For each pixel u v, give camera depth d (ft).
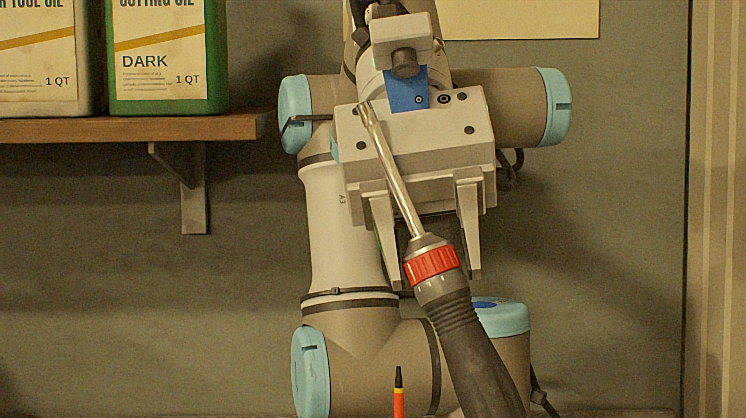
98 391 4.213
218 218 4.128
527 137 2.828
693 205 4.010
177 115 3.348
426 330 3.293
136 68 3.329
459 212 2.210
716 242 3.742
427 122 2.224
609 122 4.084
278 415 4.069
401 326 3.297
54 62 3.327
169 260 4.148
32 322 4.178
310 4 4.027
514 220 4.130
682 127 4.086
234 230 4.134
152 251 4.144
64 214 4.125
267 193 4.116
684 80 4.064
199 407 4.222
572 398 4.219
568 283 4.161
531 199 4.120
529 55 4.052
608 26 4.038
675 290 4.165
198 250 4.144
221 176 4.108
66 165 4.102
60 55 3.325
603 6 4.029
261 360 4.198
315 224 3.349
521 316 3.312
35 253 4.144
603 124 4.084
